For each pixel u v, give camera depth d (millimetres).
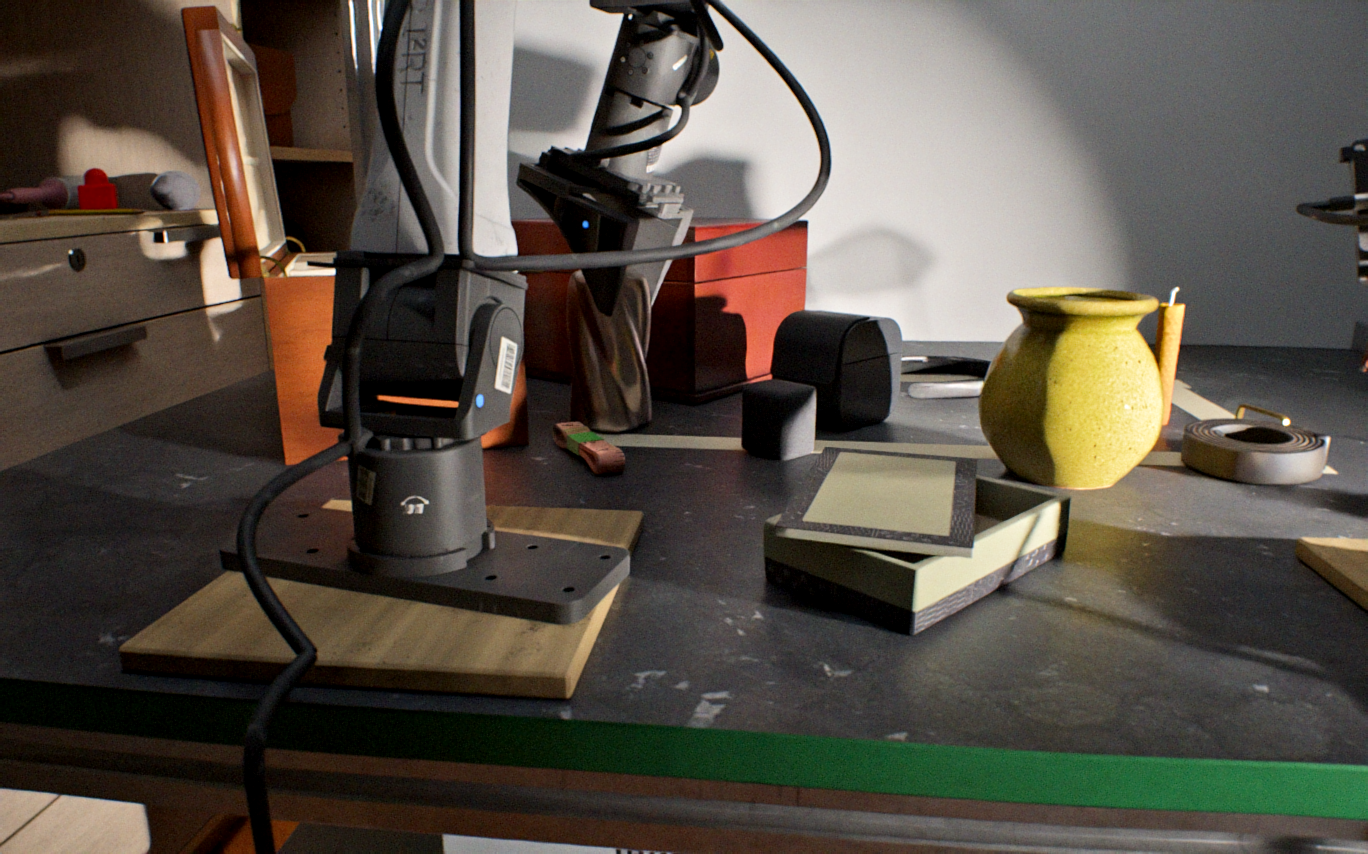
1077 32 1108
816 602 459
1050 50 1117
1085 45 1110
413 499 431
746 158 1192
